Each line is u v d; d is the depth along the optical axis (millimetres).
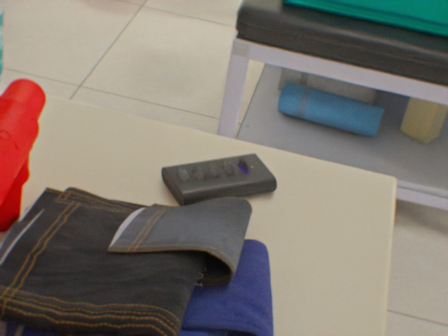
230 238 553
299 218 648
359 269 609
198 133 726
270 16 1820
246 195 658
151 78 2457
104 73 2441
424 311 1804
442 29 1827
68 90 2334
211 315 513
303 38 1819
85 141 691
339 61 1842
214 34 2757
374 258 622
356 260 617
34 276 515
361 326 561
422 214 2096
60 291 508
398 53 1794
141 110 2304
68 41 2570
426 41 1818
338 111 2064
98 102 2306
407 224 2052
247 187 653
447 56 1786
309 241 627
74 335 494
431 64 1788
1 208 570
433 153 2099
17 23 2618
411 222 2061
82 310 494
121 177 658
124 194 641
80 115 722
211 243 539
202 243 537
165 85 2436
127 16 2772
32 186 632
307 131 2098
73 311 493
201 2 2950
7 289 500
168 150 698
